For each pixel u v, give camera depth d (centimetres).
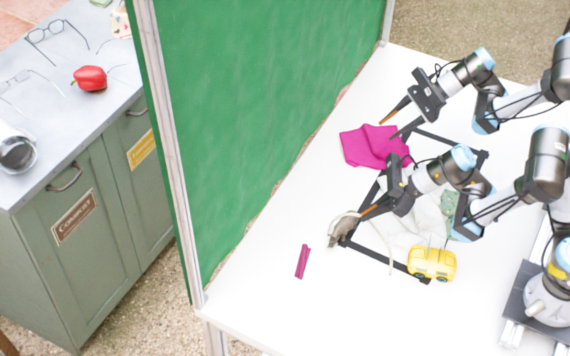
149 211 245.2
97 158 202.7
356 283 169.8
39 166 184.3
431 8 383.3
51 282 207.3
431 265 167.5
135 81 206.9
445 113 209.7
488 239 179.3
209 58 127.0
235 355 246.3
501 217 184.1
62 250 207.0
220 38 127.0
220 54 129.5
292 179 191.4
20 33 239.8
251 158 165.0
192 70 121.8
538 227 182.2
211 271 169.0
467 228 149.9
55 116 196.6
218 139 143.6
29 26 242.5
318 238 178.4
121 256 239.0
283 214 183.3
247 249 175.8
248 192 172.6
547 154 138.6
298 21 159.0
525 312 160.4
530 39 366.2
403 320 163.4
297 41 163.1
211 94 133.1
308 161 196.0
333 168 194.4
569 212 151.2
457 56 356.8
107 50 215.9
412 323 163.0
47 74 208.0
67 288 216.3
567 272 146.4
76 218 206.4
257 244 176.8
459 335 161.3
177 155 123.0
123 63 212.1
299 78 173.7
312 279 170.3
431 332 161.6
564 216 152.1
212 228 159.4
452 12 381.1
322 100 199.3
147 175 234.0
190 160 134.1
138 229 241.6
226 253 173.6
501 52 359.2
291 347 158.4
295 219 182.3
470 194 153.9
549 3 386.7
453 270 167.8
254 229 179.9
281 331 160.9
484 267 173.6
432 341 160.1
